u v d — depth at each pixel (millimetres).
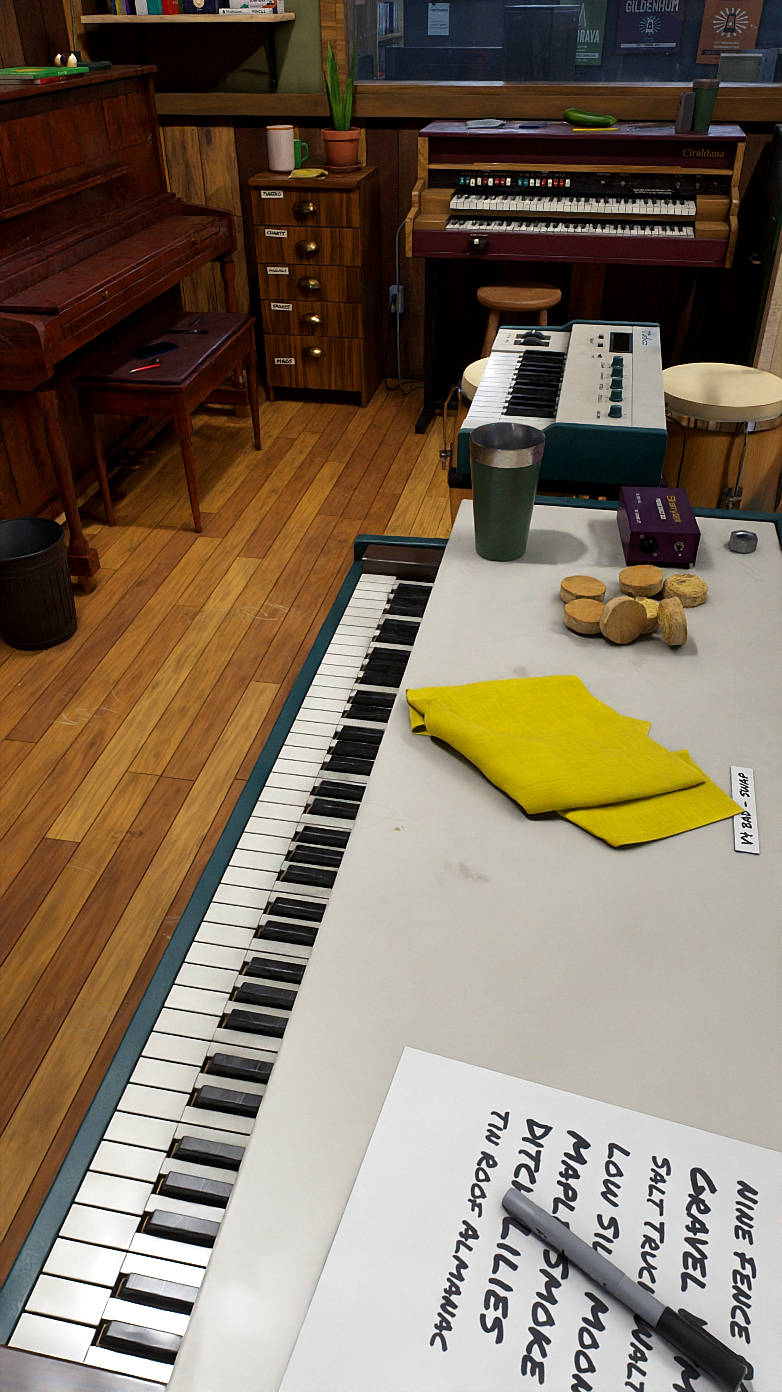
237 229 4179
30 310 2545
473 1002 689
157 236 3222
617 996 692
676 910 756
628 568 1156
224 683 2503
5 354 2480
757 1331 518
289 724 1134
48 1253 663
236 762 2248
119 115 3227
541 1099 628
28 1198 1444
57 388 3026
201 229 3362
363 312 3893
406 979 706
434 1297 533
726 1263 546
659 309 4013
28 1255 662
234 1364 510
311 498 3398
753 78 4004
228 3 3707
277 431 3910
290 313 3927
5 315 2431
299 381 4085
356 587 1375
